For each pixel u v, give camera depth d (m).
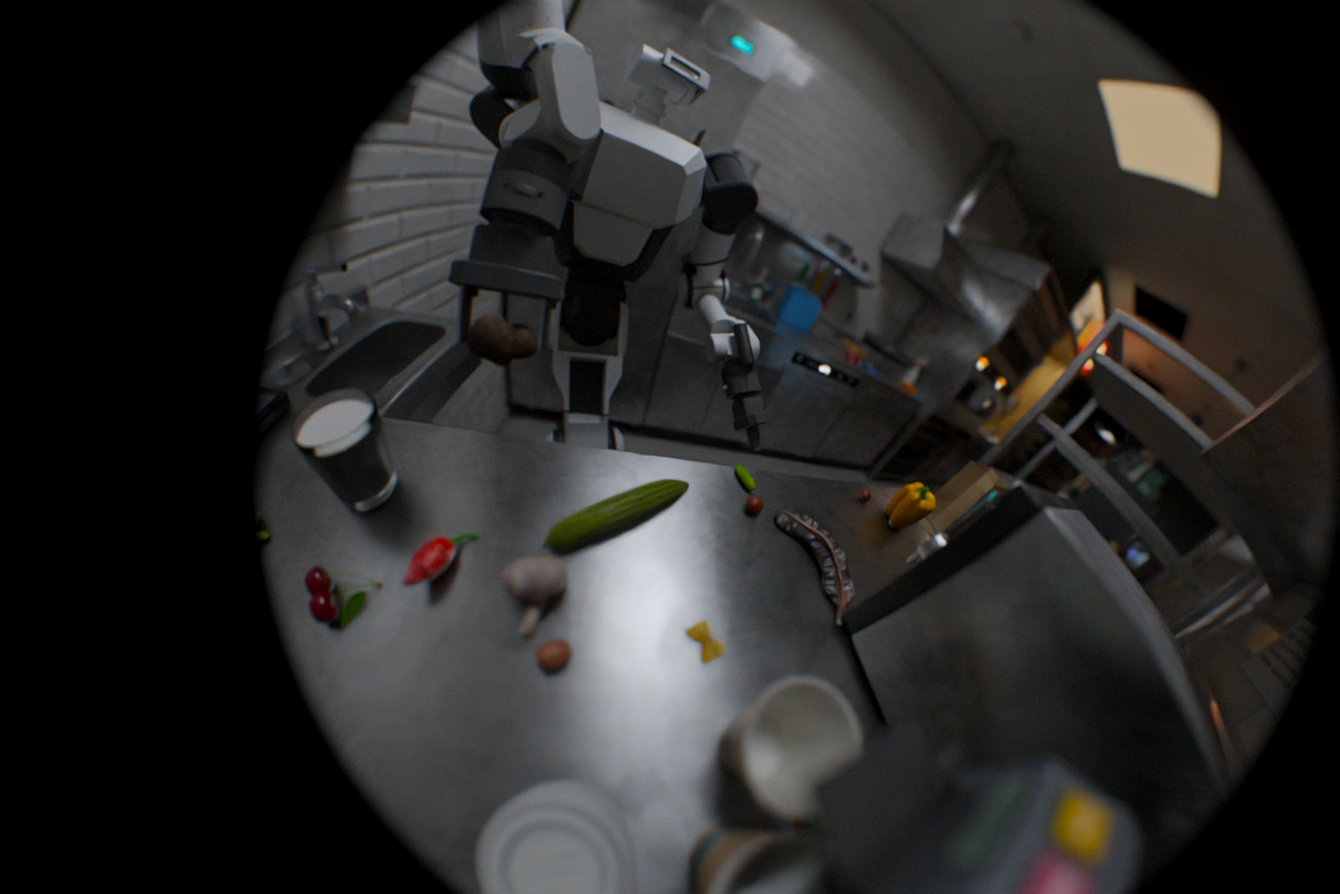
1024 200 1.679
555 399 1.205
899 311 2.300
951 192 1.614
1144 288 1.373
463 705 0.115
